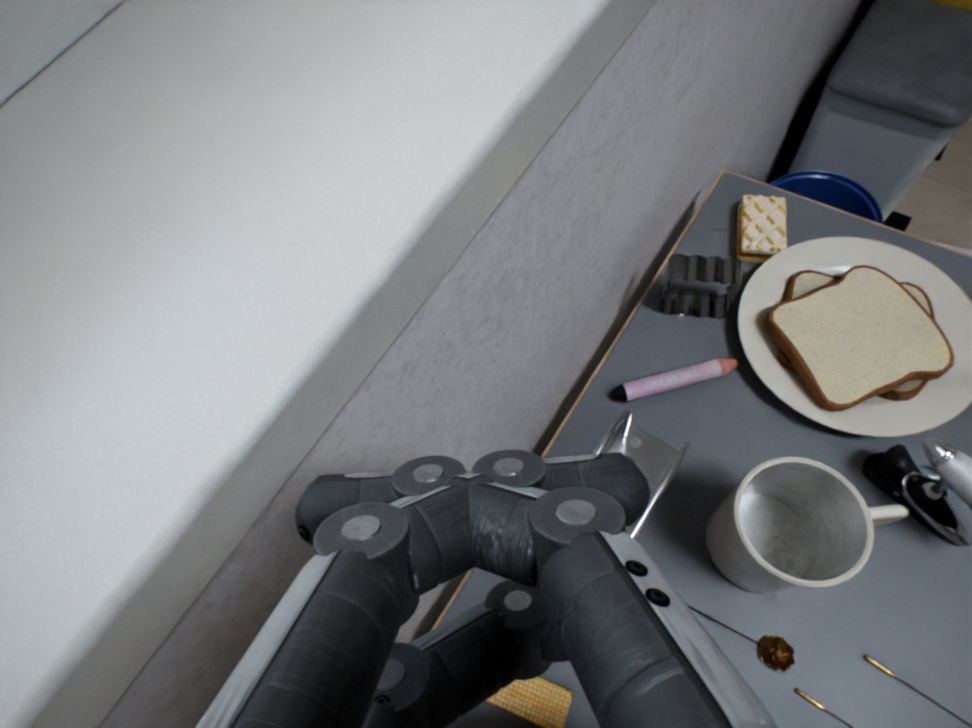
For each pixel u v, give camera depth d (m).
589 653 0.082
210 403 0.156
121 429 0.157
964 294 0.486
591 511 0.105
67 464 0.155
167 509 0.145
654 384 0.494
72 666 0.135
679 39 0.346
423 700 0.117
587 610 0.086
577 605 0.088
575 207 0.331
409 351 0.242
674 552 0.451
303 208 0.181
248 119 0.202
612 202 0.388
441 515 0.111
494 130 0.184
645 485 0.122
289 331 0.162
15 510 0.151
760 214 0.543
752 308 0.510
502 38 0.201
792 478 0.403
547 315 0.384
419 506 0.112
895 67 0.991
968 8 1.058
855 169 1.126
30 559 0.145
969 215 1.361
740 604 0.430
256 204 0.184
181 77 0.217
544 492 0.115
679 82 0.387
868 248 0.518
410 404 0.268
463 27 0.206
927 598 0.415
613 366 0.523
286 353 0.159
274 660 0.080
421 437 0.298
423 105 0.192
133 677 0.156
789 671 0.408
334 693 0.078
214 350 0.163
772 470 0.393
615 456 0.126
